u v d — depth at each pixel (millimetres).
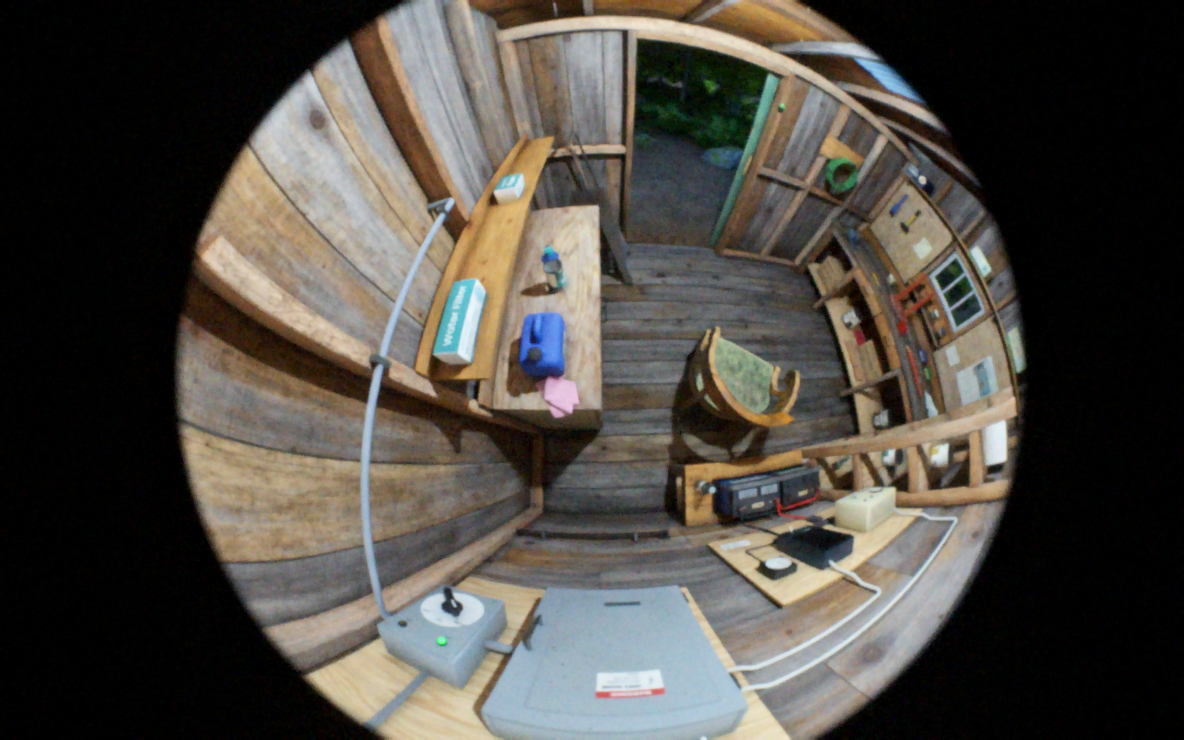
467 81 411
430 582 409
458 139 567
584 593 427
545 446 1719
